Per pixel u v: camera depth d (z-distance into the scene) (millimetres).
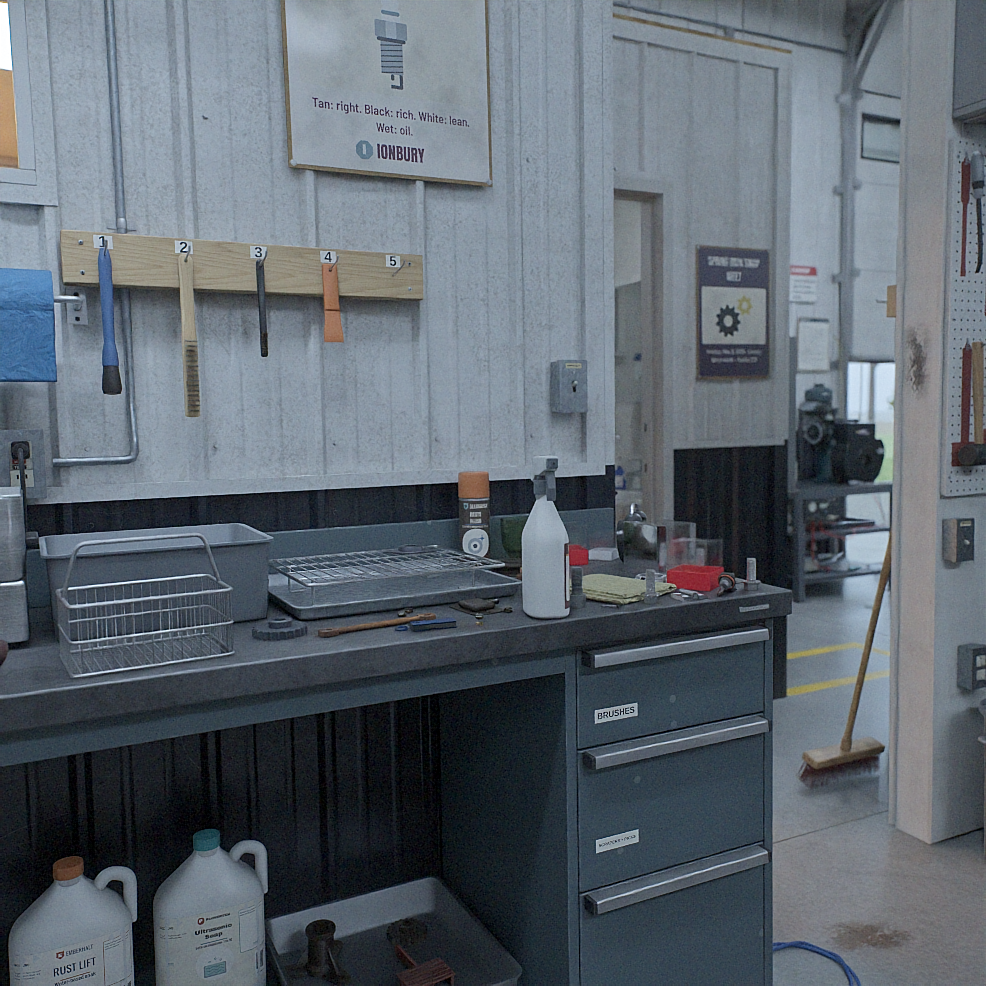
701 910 1637
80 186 1628
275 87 1768
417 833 2002
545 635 1416
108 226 1650
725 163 3639
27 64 1561
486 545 1909
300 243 1806
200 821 1791
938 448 2498
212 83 1716
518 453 2035
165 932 1578
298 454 1831
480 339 1995
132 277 1622
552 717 1523
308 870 1896
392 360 1908
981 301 2507
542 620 1429
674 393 3572
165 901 1589
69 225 1624
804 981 1988
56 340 1609
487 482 1905
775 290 3776
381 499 1916
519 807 1647
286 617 1381
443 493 1979
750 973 1699
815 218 6553
